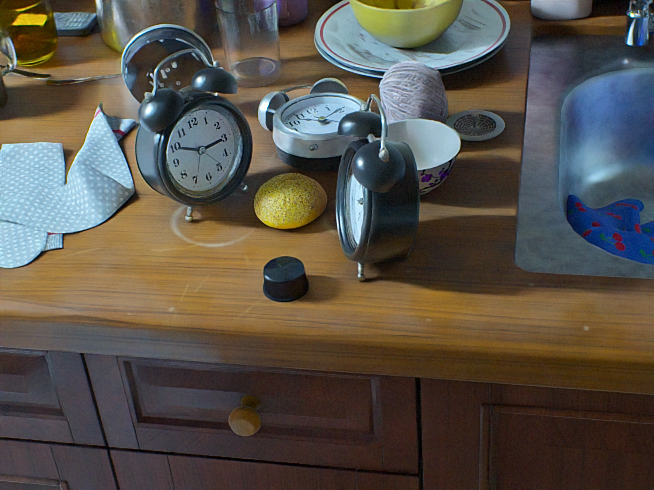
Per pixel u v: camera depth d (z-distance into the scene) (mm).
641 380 983
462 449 1133
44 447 1248
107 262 1119
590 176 1452
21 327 1080
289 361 1044
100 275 1103
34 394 1201
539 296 1033
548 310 1016
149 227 1162
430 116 1212
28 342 1091
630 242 1298
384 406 1115
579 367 986
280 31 1499
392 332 1010
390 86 1215
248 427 1116
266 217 1134
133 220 1174
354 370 1037
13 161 1272
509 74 1364
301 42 1469
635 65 1396
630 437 1089
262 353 1044
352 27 1454
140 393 1179
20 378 1187
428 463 1154
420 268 1077
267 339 1032
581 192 1440
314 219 1153
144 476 1248
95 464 1250
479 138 1244
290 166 1235
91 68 1451
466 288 1049
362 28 1458
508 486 1163
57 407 1215
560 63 1408
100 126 1303
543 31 1470
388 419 1125
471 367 1009
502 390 1074
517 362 996
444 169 1138
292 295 1050
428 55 1387
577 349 980
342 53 1385
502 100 1317
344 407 1128
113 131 1314
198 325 1042
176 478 1240
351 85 1369
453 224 1130
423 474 1166
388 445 1148
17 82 1435
